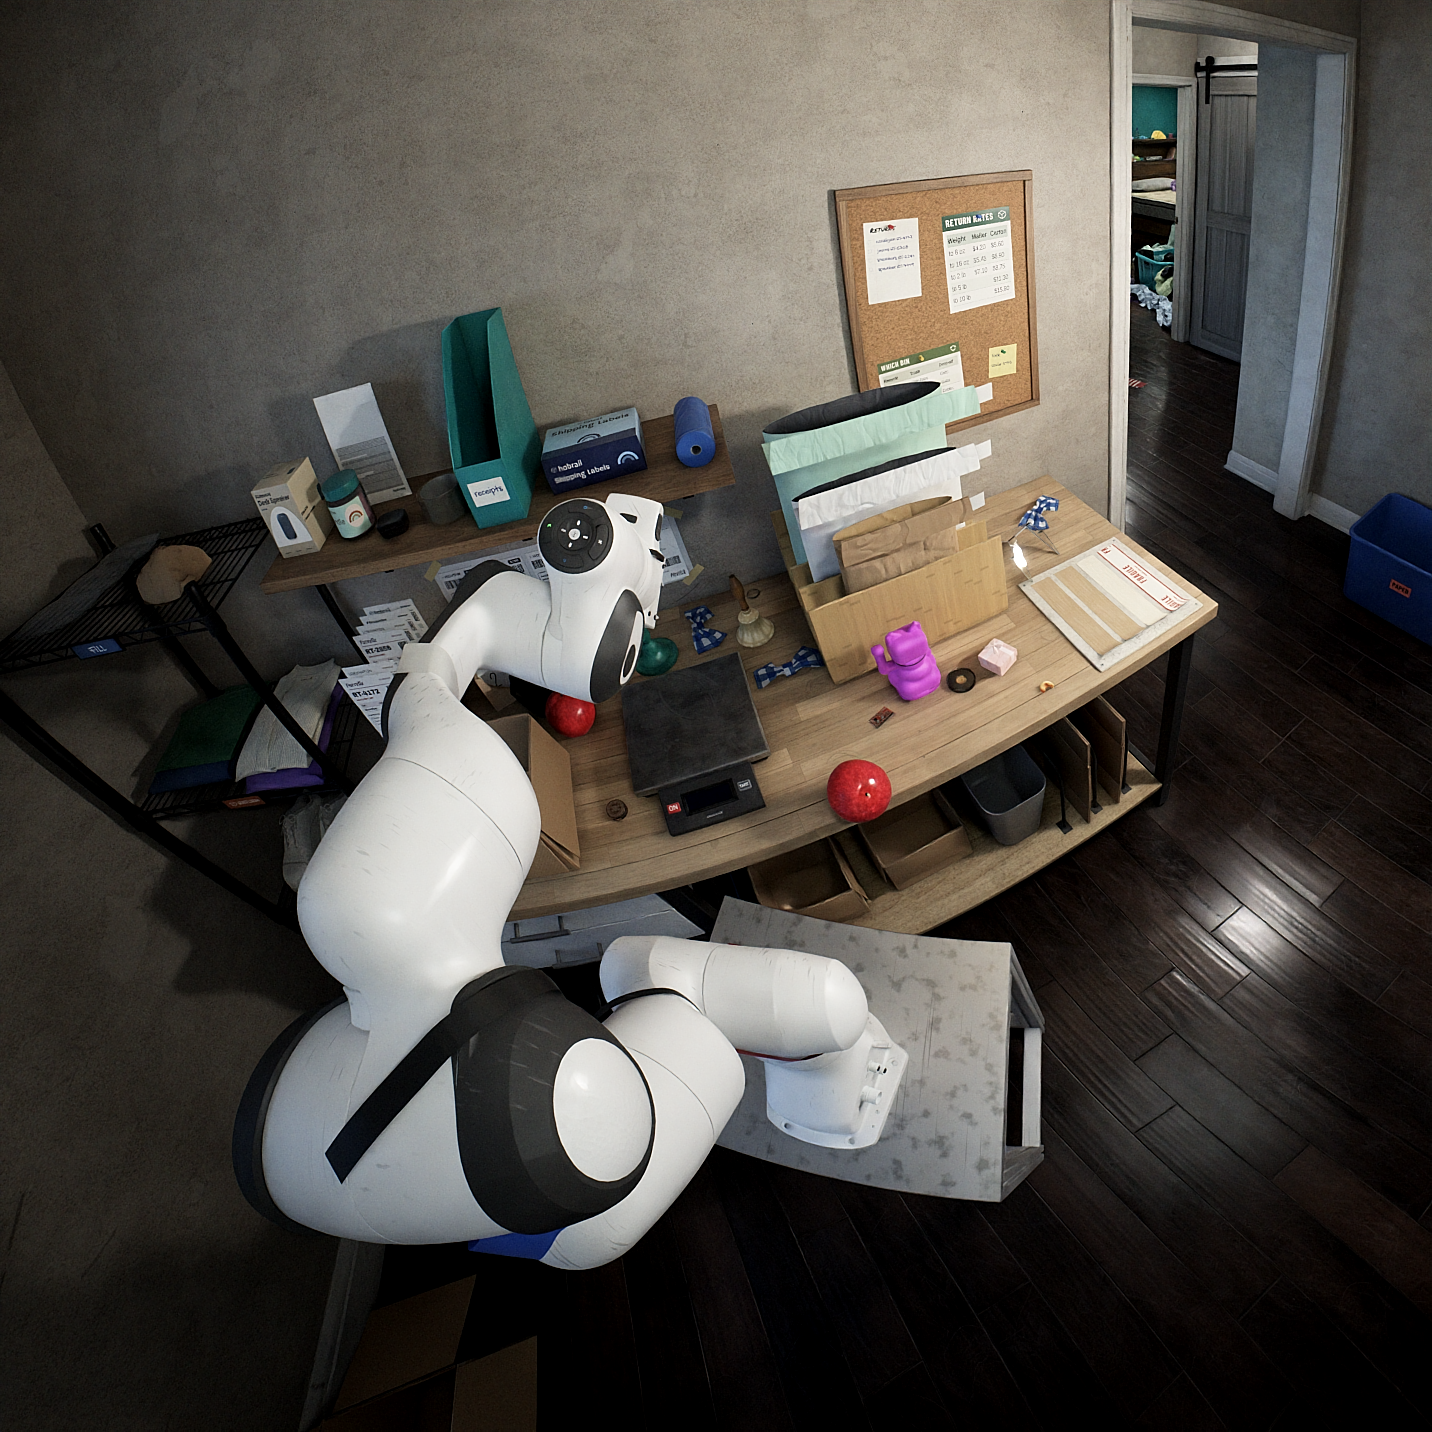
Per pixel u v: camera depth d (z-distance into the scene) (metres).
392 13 0.521
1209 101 4.227
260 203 0.402
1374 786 1.390
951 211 1.280
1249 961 0.932
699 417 0.889
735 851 0.587
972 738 0.850
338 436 0.524
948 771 0.792
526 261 0.789
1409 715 1.618
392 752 0.132
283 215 0.443
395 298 0.632
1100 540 1.359
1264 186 2.677
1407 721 1.597
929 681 0.928
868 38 1.083
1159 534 2.673
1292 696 1.772
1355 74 2.128
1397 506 2.322
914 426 0.937
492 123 0.701
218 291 0.347
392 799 0.104
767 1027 0.217
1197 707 1.766
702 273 0.999
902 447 1.050
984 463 1.507
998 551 1.091
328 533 0.465
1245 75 3.976
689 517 1.065
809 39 1.015
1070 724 1.172
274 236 0.434
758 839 0.617
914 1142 0.236
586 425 0.821
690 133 0.928
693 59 0.897
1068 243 1.506
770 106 1.005
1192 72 4.315
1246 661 1.943
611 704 0.781
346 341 0.569
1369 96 2.165
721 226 1.002
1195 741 1.636
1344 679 1.813
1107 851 1.284
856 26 1.062
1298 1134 0.440
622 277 0.906
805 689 0.912
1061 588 1.199
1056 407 1.611
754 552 1.169
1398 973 0.805
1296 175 2.525
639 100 0.857
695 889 0.905
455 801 0.136
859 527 0.948
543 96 0.749
